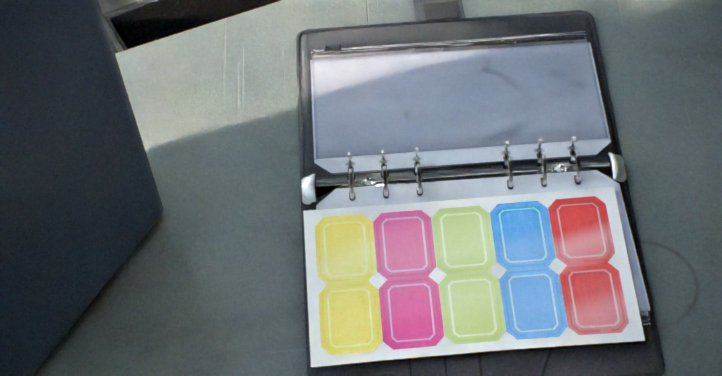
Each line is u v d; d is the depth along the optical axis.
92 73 0.895
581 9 1.095
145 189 0.966
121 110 0.926
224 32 1.099
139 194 0.963
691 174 0.998
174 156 1.029
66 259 0.917
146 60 1.086
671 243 0.964
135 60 1.086
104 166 0.926
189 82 1.070
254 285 0.961
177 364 0.927
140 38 1.812
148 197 0.971
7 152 0.850
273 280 0.962
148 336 0.941
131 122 0.938
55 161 0.886
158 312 0.951
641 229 0.972
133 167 0.950
